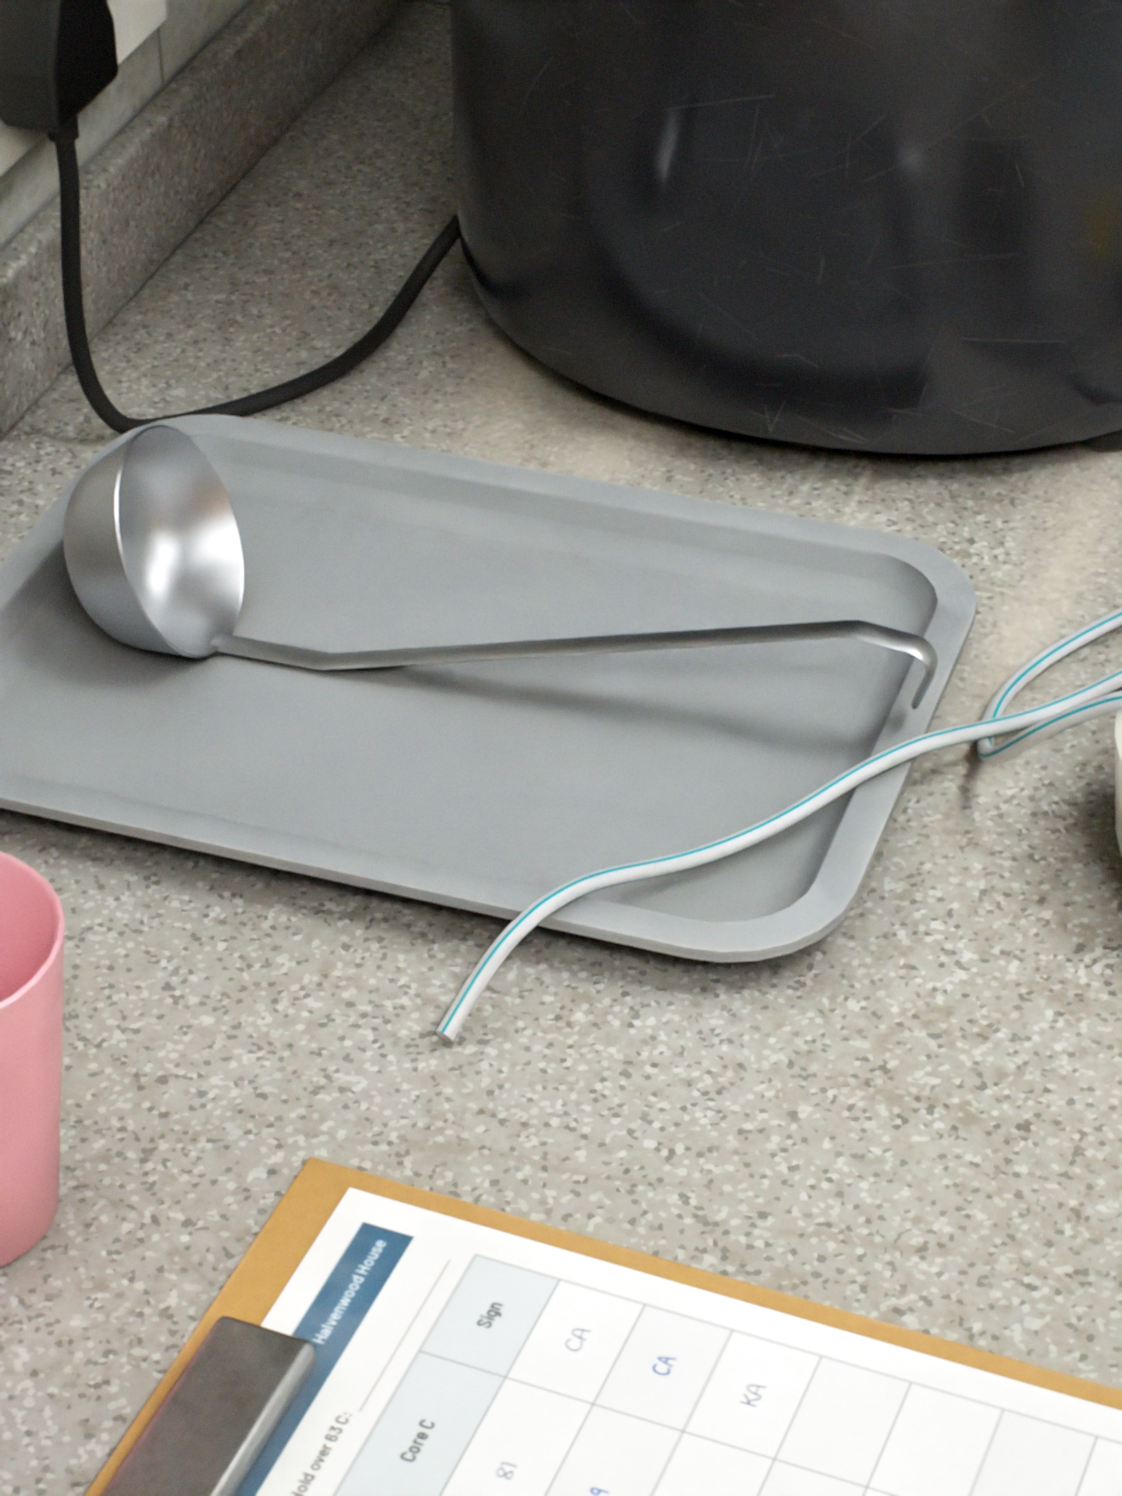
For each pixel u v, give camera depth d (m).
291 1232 0.858
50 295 1.202
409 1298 0.837
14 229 1.192
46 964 0.802
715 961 0.929
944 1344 0.824
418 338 1.246
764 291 1.119
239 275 1.288
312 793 1.010
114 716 1.044
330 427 1.194
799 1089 0.906
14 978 0.854
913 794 1.014
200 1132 0.894
